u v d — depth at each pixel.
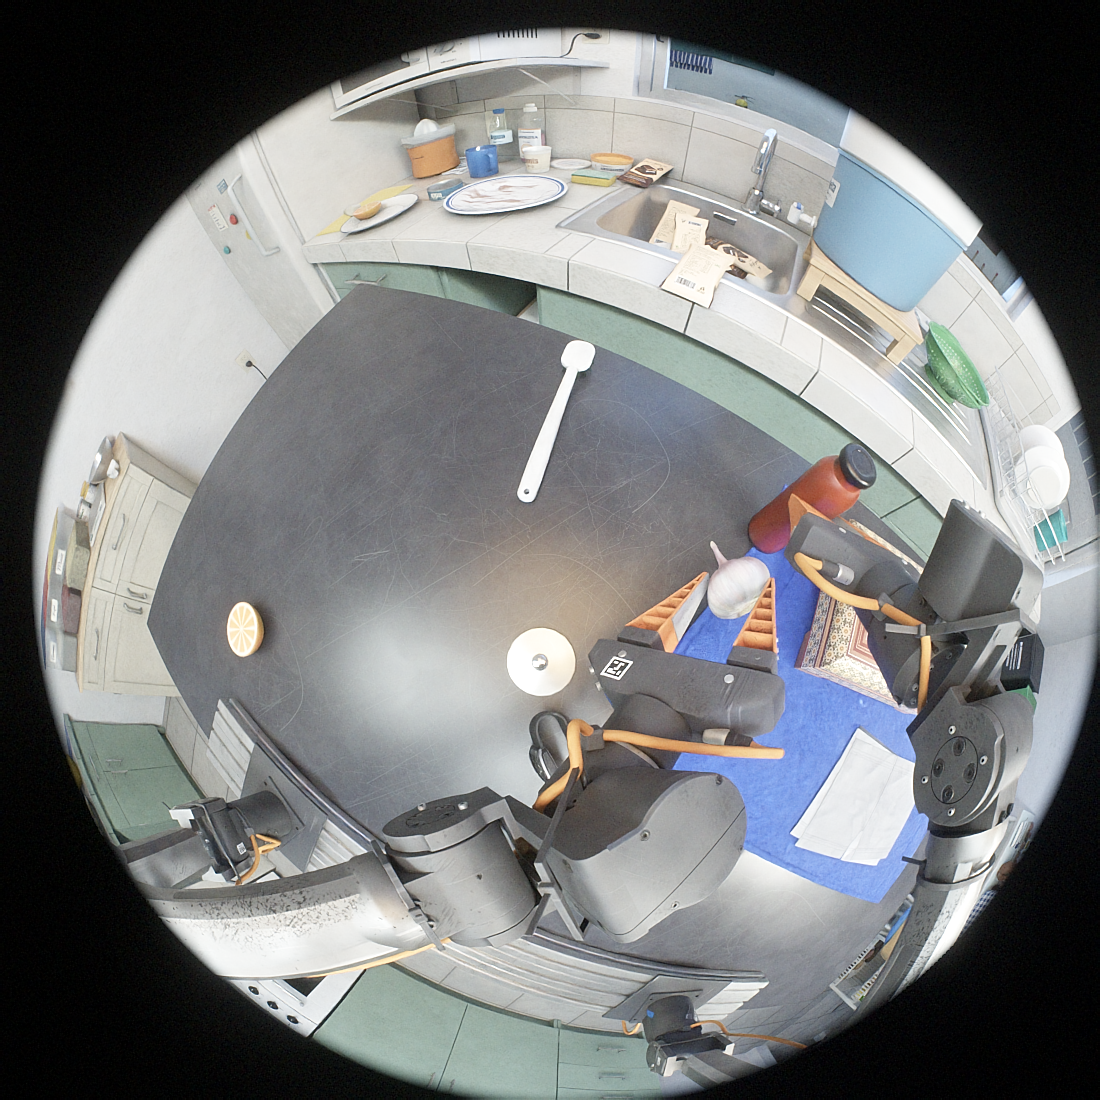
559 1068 0.390
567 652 0.405
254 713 0.386
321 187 0.432
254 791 0.314
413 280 0.653
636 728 0.195
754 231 0.563
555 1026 0.726
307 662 0.406
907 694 0.140
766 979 0.254
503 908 0.119
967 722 0.081
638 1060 0.462
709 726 0.193
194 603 0.420
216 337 0.815
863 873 0.316
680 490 0.453
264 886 0.079
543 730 0.393
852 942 0.270
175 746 1.050
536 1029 0.672
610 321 0.584
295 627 0.415
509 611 0.422
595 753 0.185
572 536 0.440
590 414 0.476
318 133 0.239
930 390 0.420
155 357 0.554
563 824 0.129
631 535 0.440
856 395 0.402
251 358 1.066
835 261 0.349
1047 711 0.521
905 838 0.322
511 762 0.385
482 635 0.416
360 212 0.492
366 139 0.381
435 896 0.110
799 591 0.421
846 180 0.195
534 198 0.508
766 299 0.434
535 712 0.397
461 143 0.579
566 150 0.571
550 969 0.278
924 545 0.564
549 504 0.449
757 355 0.455
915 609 0.143
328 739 0.384
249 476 0.467
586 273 0.465
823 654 0.347
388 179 0.588
